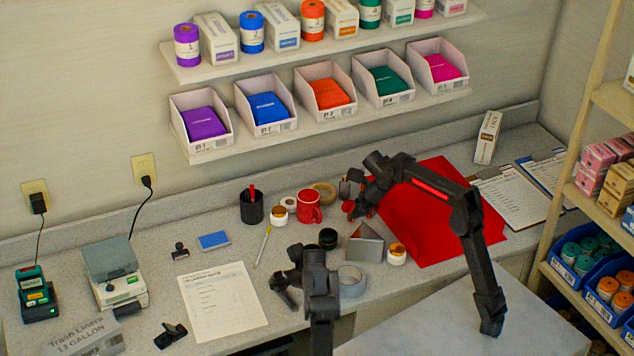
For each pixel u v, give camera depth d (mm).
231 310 2198
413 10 2204
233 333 2130
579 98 2763
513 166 2762
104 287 2132
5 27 1924
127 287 2133
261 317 2177
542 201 2597
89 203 2369
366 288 2273
